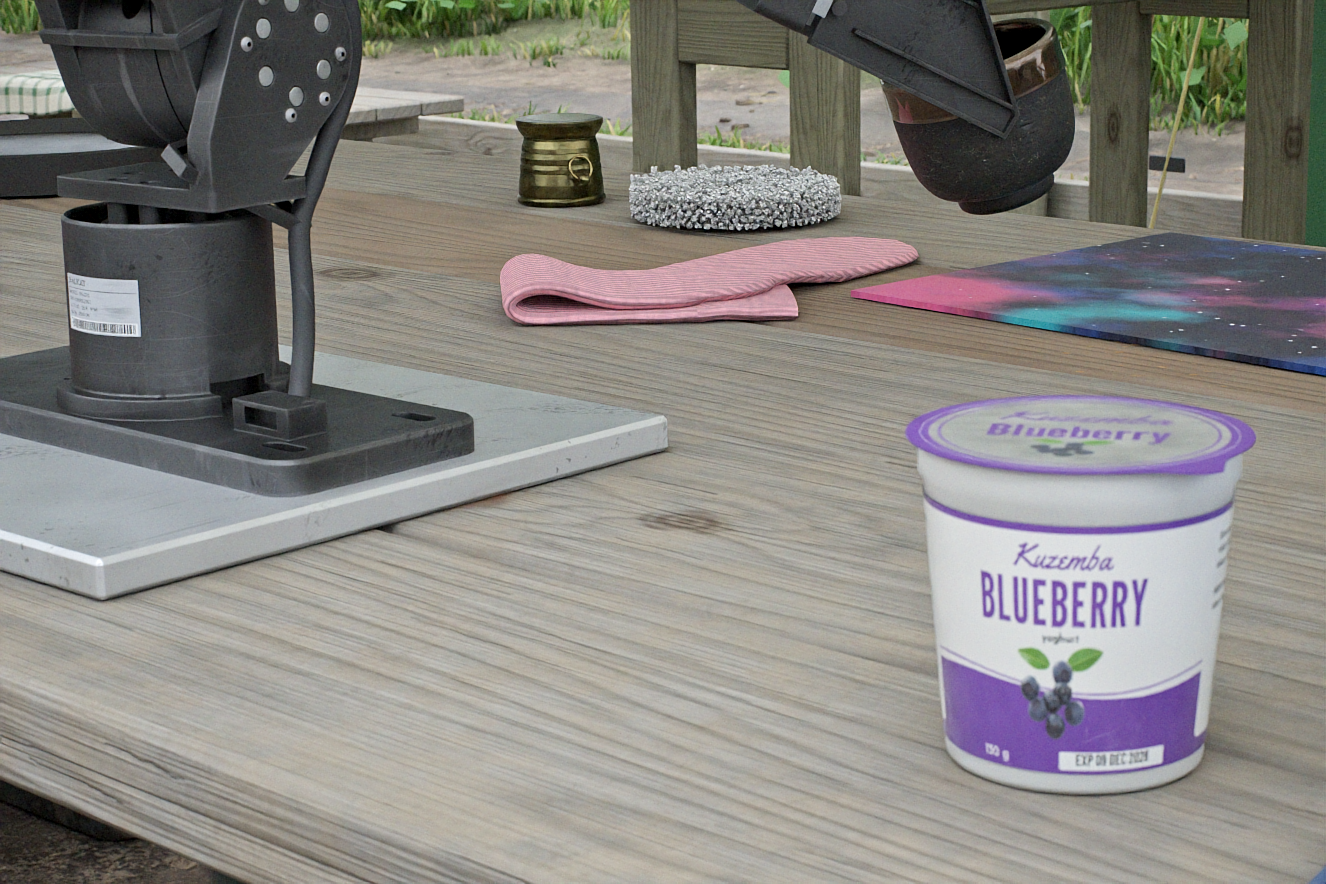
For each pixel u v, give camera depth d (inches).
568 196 52.12
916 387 35.31
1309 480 30.08
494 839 19.93
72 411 30.73
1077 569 19.98
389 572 27.07
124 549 26.42
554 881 19.21
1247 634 24.54
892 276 43.79
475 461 29.77
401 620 25.43
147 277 30.07
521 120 52.27
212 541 27.04
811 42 36.21
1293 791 20.62
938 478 20.51
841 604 25.69
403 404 30.89
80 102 31.11
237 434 29.53
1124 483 19.76
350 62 31.09
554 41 396.03
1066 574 20.01
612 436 31.20
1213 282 41.93
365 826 20.56
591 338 39.04
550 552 27.69
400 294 42.95
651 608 25.67
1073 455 20.18
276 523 27.63
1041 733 20.46
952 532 20.53
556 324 40.05
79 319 30.60
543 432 31.12
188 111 30.05
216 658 24.38
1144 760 20.53
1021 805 20.43
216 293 30.33
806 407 34.24
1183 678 20.52
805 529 28.40
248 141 29.96
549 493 30.11
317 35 30.61
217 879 67.80
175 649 24.67
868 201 52.28
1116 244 45.76
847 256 44.70
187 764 22.14
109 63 30.44
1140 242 45.92
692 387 35.56
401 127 190.32
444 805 20.64
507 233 49.08
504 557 27.75
